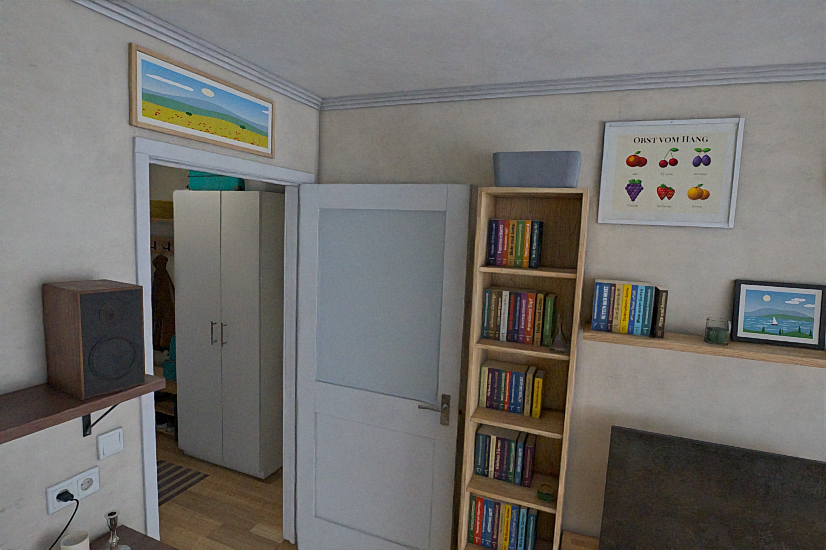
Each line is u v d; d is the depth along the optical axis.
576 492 2.059
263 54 1.747
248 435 3.171
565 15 1.333
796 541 1.568
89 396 1.172
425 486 2.195
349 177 2.366
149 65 1.475
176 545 2.509
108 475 1.463
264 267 3.055
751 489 1.610
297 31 1.526
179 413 3.420
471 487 1.960
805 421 1.703
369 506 2.329
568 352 1.806
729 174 1.724
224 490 3.061
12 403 1.116
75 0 1.246
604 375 1.971
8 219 1.155
